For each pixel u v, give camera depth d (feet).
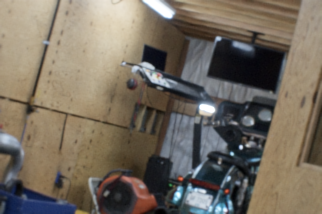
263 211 8.969
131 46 27.218
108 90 26.232
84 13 23.013
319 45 8.643
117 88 26.951
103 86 25.743
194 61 32.836
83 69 23.931
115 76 26.512
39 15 20.456
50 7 20.921
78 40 23.088
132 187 24.528
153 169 29.949
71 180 25.131
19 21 19.549
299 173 8.269
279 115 9.286
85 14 23.094
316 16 8.944
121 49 26.412
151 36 28.853
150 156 32.209
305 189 8.011
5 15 18.835
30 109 20.943
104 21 24.523
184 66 32.897
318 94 8.433
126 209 24.639
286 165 8.674
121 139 28.536
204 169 21.100
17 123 20.778
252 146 24.888
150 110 31.542
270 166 9.135
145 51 26.708
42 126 22.234
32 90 21.131
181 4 26.009
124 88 27.574
